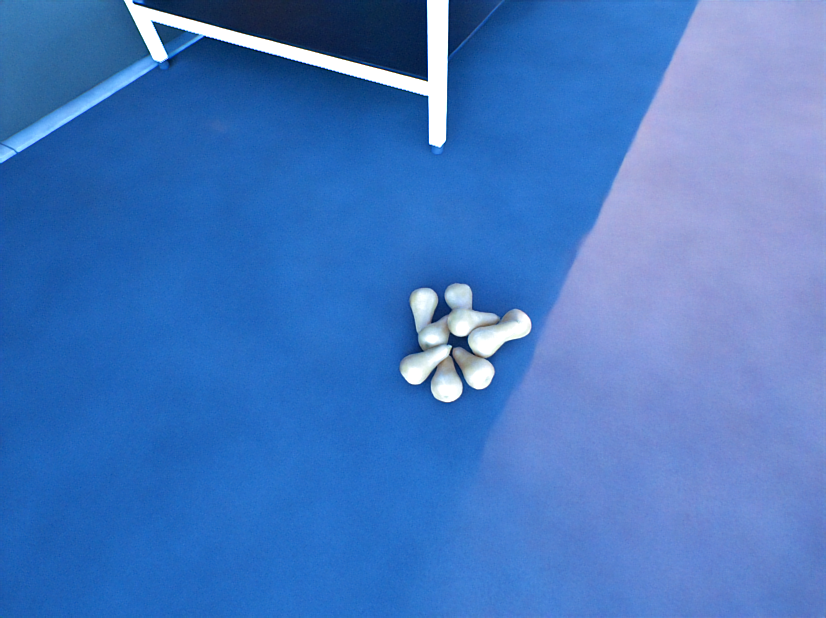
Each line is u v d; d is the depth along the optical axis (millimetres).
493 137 1555
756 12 1948
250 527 911
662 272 1217
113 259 1318
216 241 1341
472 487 937
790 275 1196
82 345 1161
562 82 1722
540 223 1330
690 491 915
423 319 1106
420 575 854
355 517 914
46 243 1364
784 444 959
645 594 823
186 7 1635
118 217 1413
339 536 896
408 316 1172
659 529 880
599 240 1286
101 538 910
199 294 1236
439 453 978
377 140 1570
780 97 1618
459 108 1654
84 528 922
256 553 885
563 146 1516
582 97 1664
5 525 931
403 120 1627
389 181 1453
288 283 1245
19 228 1403
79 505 946
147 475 975
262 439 1010
